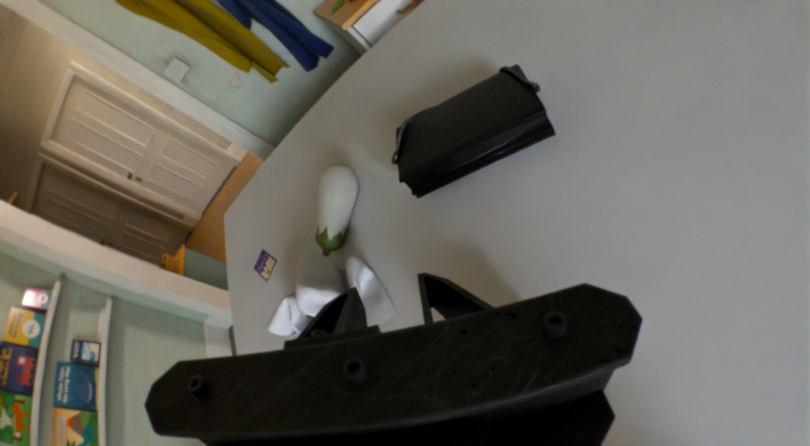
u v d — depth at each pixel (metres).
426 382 0.056
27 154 1.880
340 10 0.945
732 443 0.180
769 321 0.196
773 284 0.203
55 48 1.527
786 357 0.171
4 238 0.949
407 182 0.488
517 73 0.417
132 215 3.038
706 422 0.208
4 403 0.641
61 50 1.577
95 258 1.432
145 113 2.420
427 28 0.710
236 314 0.748
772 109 0.231
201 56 1.086
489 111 0.428
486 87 0.454
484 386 0.052
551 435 0.068
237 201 0.971
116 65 0.901
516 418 0.075
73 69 1.747
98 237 2.942
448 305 0.127
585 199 0.373
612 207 0.349
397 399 0.054
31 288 1.086
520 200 0.427
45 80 1.630
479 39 0.588
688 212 0.289
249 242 0.823
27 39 1.287
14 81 1.410
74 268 1.322
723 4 0.290
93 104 2.091
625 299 0.058
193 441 1.437
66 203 2.473
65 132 2.057
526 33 0.522
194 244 3.343
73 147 2.201
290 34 1.125
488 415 0.071
